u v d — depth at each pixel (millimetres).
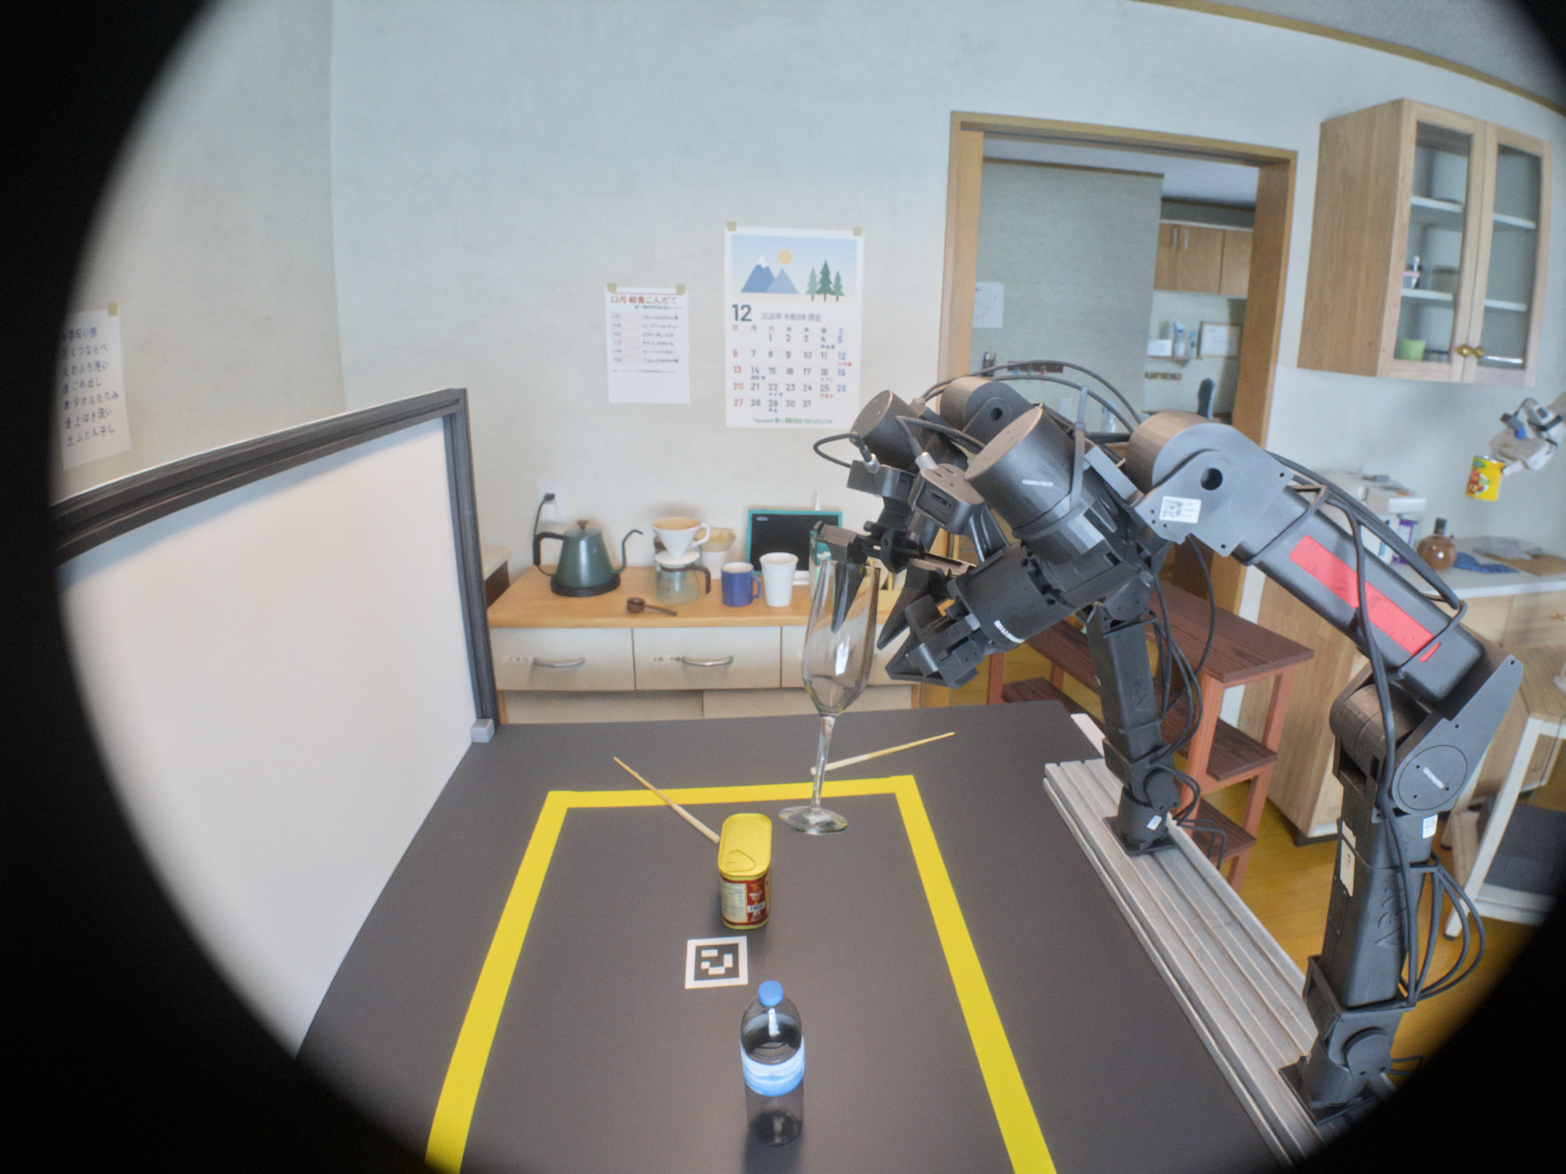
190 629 489
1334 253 1862
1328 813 1928
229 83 1217
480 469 1844
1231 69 1826
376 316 1728
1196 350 4897
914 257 1850
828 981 698
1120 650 761
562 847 869
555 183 1712
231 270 1308
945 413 687
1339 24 1786
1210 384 4588
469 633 1069
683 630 1622
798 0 1678
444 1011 617
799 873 852
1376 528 382
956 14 1725
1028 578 428
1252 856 1939
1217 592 2271
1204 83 1827
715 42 1680
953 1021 653
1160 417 425
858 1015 658
